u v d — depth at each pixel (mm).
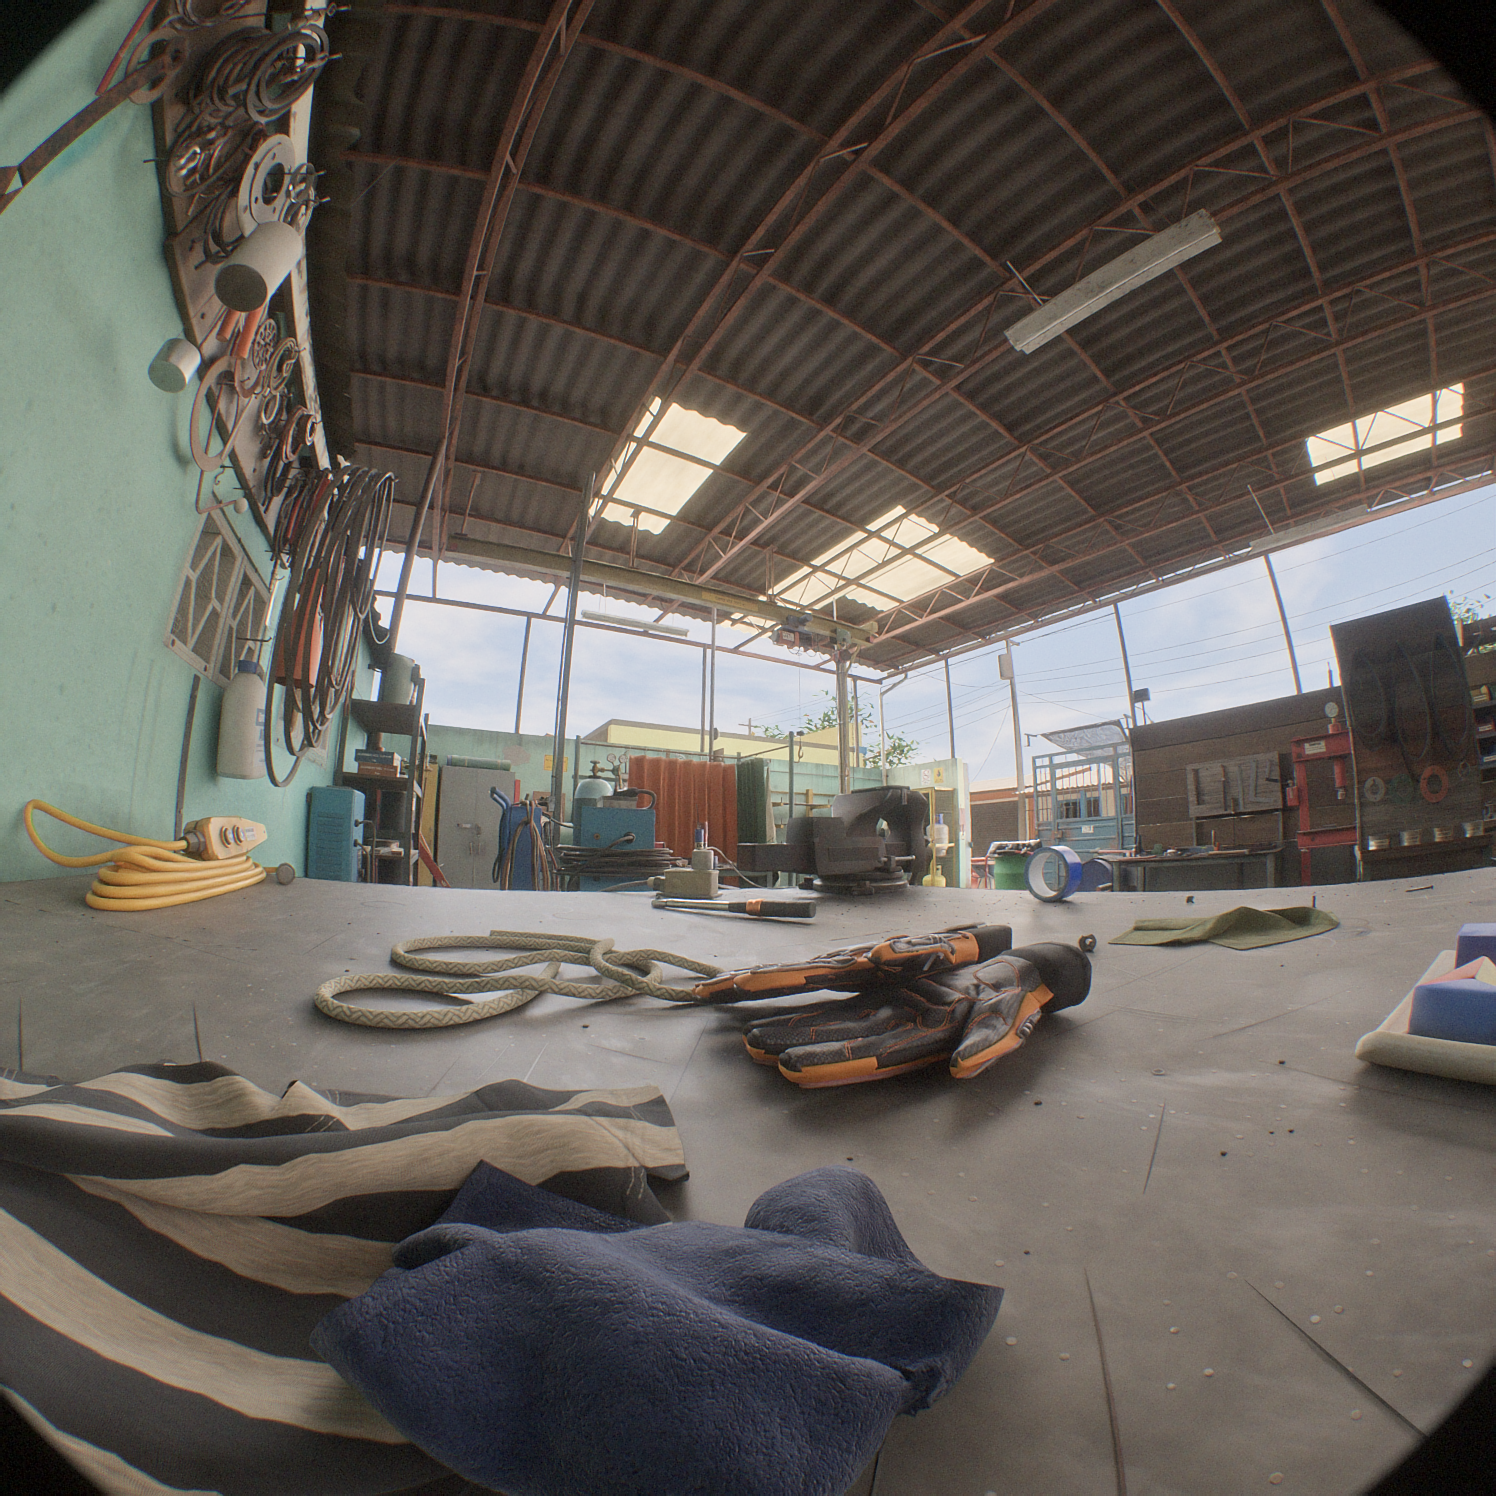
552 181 2039
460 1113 157
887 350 3354
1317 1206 56
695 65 1352
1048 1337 60
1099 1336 54
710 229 2507
